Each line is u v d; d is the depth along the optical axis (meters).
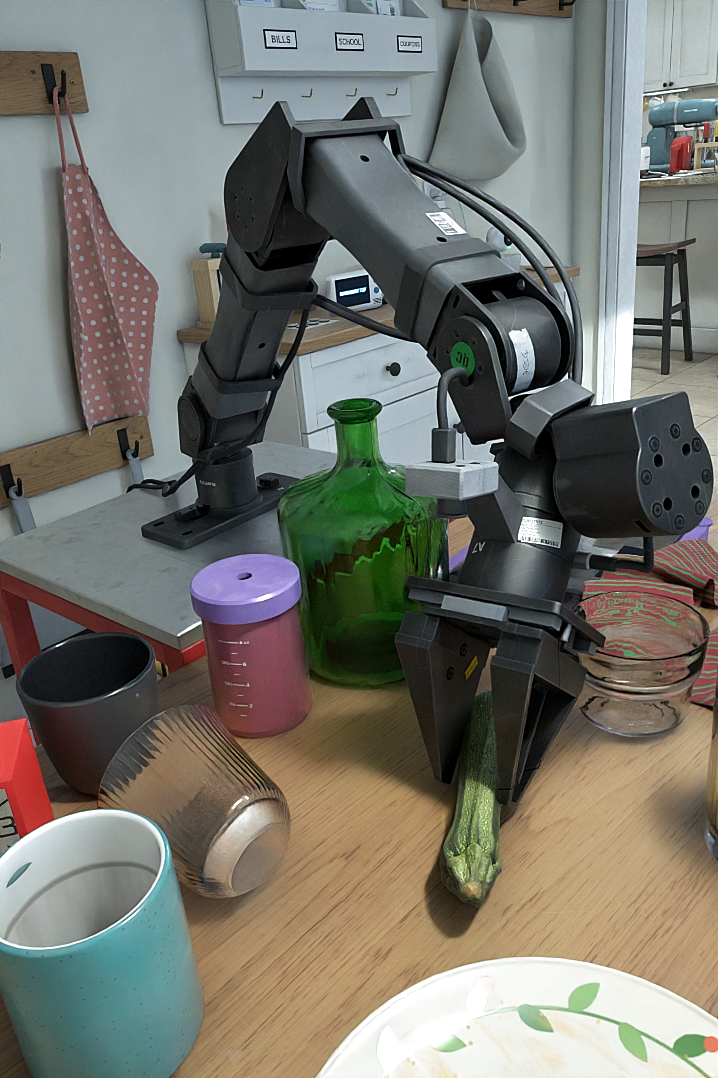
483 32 2.288
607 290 2.875
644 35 2.628
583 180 2.810
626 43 2.570
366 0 2.013
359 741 0.580
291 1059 0.377
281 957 0.426
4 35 1.485
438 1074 0.356
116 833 0.397
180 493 0.998
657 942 0.415
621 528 0.447
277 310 0.721
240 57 1.725
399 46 2.009
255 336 0.738
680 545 0.765
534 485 0.491
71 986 0.331
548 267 2.272
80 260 1.638
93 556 0.849
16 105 1.506
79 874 0.404
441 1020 0.373
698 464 0.445
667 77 6.512
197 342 1.822
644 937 0.418
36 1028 0.343
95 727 0.513
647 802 0.503
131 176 1.711
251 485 0.902
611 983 0.379
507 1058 0.361
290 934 0.438
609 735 0.563
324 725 0.600
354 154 0.563
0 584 0.890
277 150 0.579
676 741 0.551
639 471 0.421
